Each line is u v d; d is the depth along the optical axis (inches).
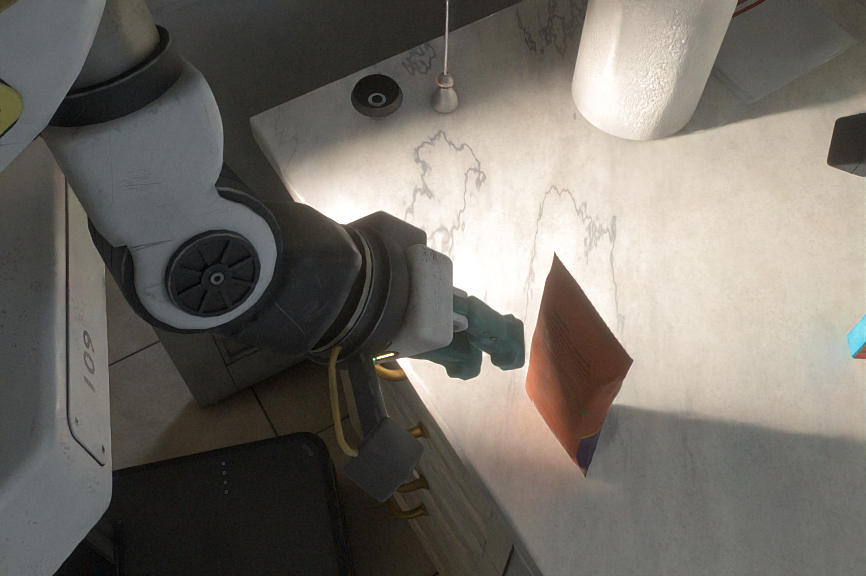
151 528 49.02
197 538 48.75
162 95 11.50
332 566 47.99
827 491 24.11
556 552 23.22
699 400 25.50
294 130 30.77
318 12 39.75
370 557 57.83
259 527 49.08
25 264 14.85
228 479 50.51
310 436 51.93
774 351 26.35
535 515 23.73
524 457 24.58
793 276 27.73
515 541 24.09
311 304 14.34
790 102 31.57
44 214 15.43
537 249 28.22
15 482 12.93
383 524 58.96
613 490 24.10
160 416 62.92
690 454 24.65
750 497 24.01
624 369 18.01
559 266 18.96
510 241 28.37
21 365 13.87
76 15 5.30
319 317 14.53
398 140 30.56
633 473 24.35
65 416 14.00
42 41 5.35
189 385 59.22
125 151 11.41
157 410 63.16
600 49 28.23
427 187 29.49
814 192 29.47
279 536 48.83
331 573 47.80
